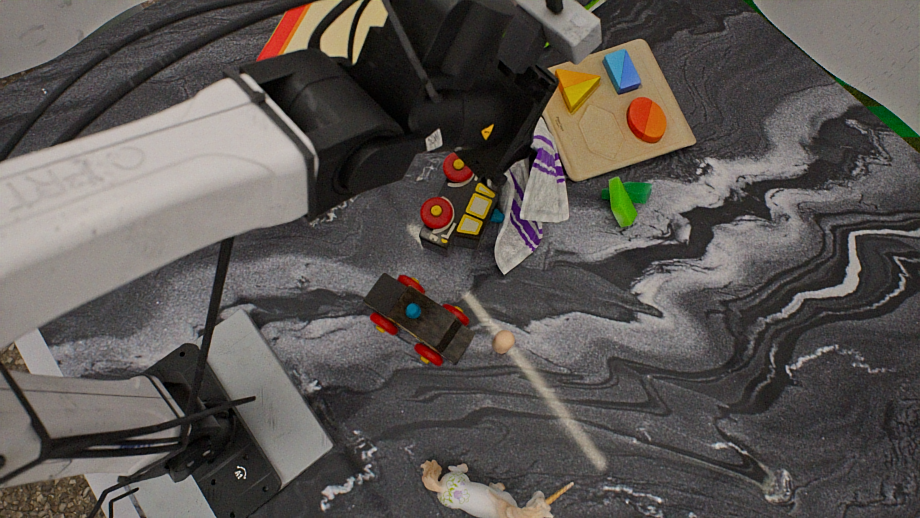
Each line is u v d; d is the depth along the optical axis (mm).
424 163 657
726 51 711
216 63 699
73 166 193
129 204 195
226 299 603
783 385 579
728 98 689
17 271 175
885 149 668
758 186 651
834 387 578
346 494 542
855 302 607
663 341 592
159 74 693
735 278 615
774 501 543
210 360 569
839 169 659
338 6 272
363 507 539
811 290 611
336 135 245
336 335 591
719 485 547
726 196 646
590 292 609
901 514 540
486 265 617
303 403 556
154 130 216
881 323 600
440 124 328
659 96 666
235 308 600
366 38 289
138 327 592
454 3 255
